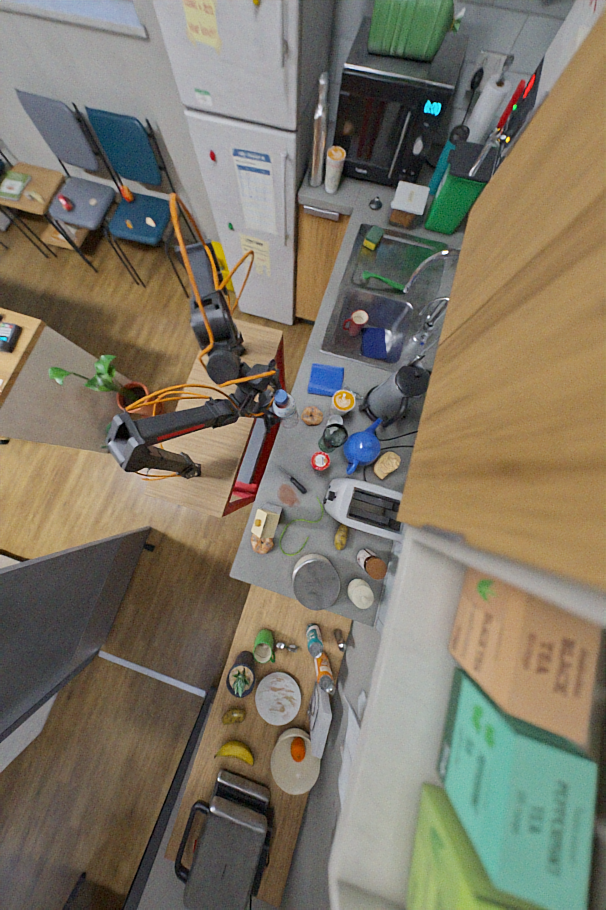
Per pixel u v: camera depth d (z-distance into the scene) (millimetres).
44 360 1191
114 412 1712
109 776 1430
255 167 981
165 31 727
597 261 147
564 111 222
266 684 852
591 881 223
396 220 988
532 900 168
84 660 1389
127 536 1423
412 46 751
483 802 192
